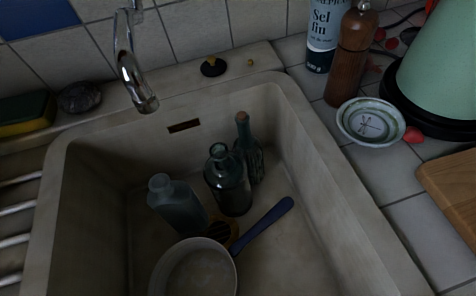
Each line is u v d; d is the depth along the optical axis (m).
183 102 0.444
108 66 0.476
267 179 0.558
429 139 0.372
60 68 0.452
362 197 0.319
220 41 0.507
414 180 0.338
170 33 0.465
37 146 0.448
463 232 0.287
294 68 0.489
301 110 0.410
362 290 0.349
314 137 0.377
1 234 0.358
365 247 0.303
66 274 0.325
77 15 0.399
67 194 0.375
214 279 0.450
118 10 0.242
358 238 0.315
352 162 0.362
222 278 0.450
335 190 0.341
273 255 0.468
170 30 0.460
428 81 0.340
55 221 0.336
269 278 0.447
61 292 0.308
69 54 0.439
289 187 0.543
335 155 0.357
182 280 0.454
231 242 0.487
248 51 0.512
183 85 0.470
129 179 0.542
